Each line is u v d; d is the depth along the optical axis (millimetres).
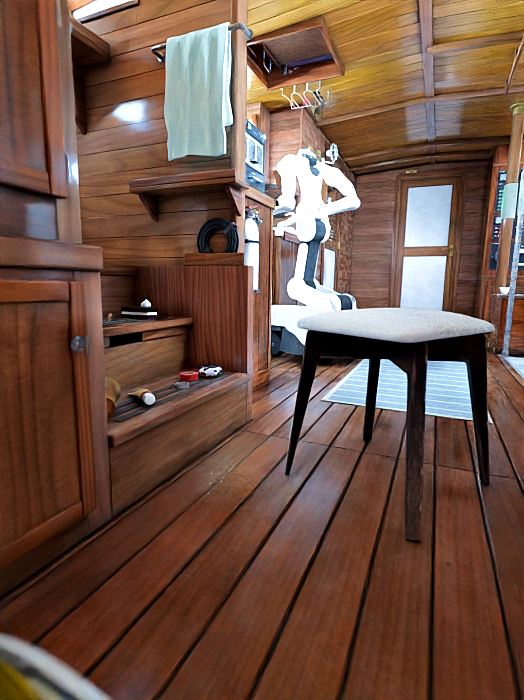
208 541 827
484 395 1030
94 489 808
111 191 1683
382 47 2648
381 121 3808
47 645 578
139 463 961
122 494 915
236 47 1379
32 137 658
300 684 528
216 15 1393
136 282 1632
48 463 710
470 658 569
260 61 2928
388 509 946
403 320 850
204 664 553
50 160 685
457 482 1083
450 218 5146
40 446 693
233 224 1445
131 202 1649
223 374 1452
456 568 751
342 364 2682
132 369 1282
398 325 820
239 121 1431
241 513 920
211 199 1500
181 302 1557
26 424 666
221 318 1495
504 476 1120
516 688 533
